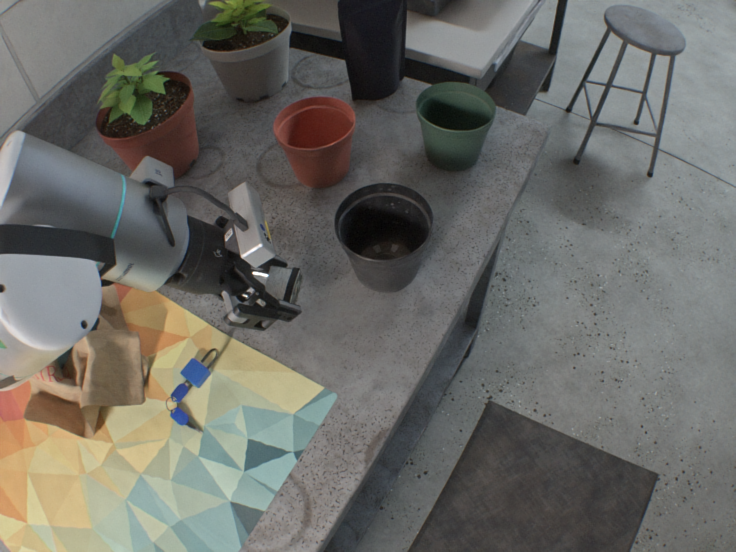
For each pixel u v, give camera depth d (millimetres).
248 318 518
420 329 628
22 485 517
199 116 868
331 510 516
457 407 1481
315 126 762
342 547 1083
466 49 1009
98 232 387
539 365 1537
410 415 1255
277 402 584
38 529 487
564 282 1689
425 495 1346
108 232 394
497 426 1432
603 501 1283
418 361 606
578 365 1528
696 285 1655
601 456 1357
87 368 533
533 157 776
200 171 790
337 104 726
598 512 1267
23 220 337
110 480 530
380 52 788
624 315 1610
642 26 1526
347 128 738
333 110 735
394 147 795
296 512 515
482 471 1364
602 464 1343
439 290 656
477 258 679
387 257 680
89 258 365
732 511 1209
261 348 622
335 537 1097
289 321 591
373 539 1284
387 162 778
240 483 532
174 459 547
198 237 480
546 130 810
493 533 1265
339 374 601
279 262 623
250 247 474
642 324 1588
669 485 1291
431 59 1010
